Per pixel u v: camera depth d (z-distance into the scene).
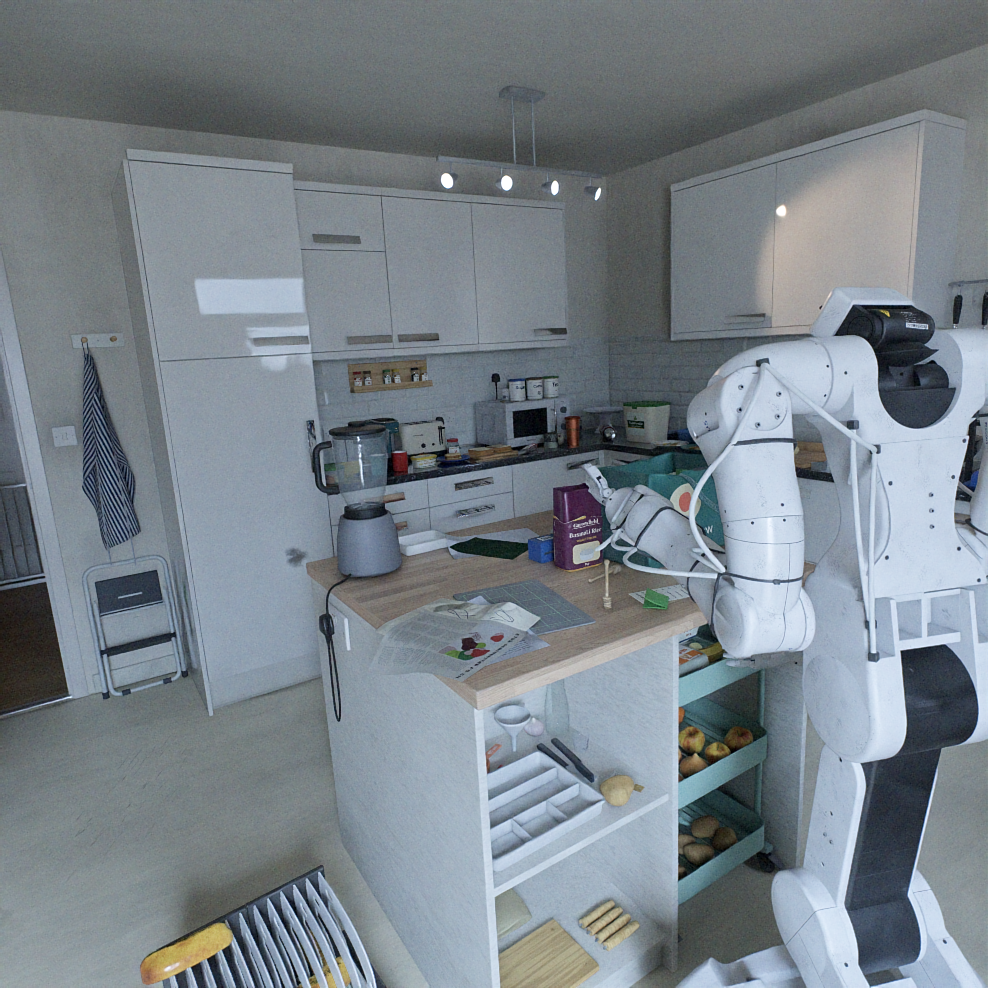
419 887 1.563
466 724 1.214
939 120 2.551
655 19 2.222
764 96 3.009
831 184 2.822
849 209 2.777
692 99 2.996
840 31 2.389
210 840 2.150
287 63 2.401
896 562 0.880
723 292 3.350
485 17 2.145
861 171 2.714
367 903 1.870
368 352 3.315
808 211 2.923
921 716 0.873
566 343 3.960
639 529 1.081
